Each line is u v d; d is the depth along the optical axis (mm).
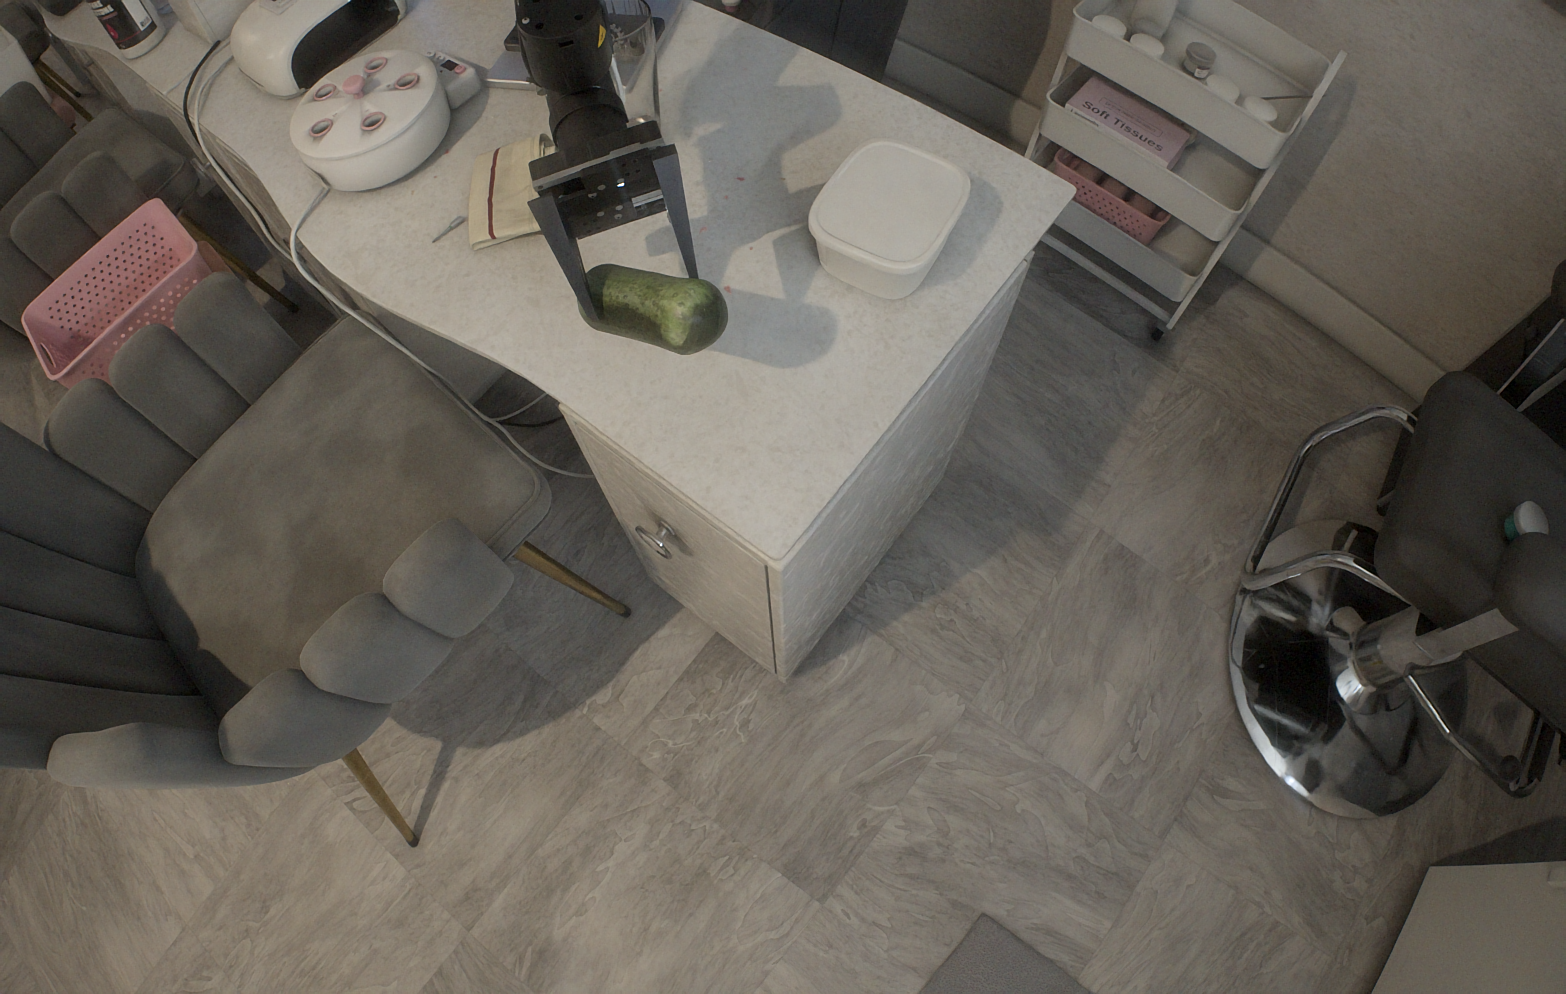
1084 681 1352
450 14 921
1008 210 776
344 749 856
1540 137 982
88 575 850
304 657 721
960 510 1473
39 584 751
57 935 1130
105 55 1062
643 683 1355
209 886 1195
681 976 1174
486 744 1312
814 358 708
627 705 1341
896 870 1238
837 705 1342
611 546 1448
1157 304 1654
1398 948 1106
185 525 951
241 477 975
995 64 1702
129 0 865
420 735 1315
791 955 1188
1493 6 892
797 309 728
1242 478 1498
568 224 589
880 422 684
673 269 746
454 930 1192
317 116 749
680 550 979
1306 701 1289
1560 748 819
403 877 1222
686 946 1192
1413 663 1135
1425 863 1200
